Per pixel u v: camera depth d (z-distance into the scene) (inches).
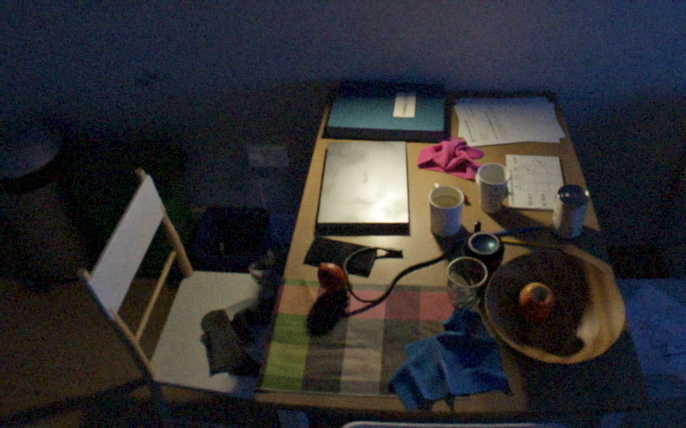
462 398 39.62
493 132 68.26
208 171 85.77
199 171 85.88
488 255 47.17
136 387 67.38
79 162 75.71
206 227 85.37
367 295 48.27
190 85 78.52
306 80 77.27
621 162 81.77
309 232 54.83
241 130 81.73
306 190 60.06
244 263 87.10
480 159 64.27
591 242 52.96
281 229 89.81
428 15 72.07
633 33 71.96
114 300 47.58
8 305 76.79
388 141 67.32
